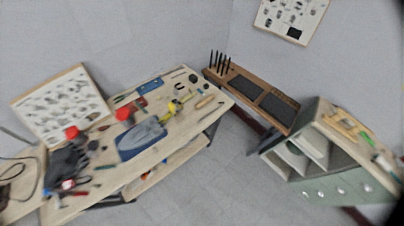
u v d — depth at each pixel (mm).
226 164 1165
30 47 283
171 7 608
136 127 529
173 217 827
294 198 840
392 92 265
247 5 792
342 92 516
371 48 306
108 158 444
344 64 455
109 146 483
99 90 627
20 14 205
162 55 789
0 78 233
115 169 416
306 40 556
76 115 487
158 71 852
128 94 704
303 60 666
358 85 420
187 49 900
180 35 778
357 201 347
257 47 927
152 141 507
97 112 552
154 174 875
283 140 795
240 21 923
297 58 696
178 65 936
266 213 796
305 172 744
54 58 375
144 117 601
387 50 243
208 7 759
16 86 295
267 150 994
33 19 246
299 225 660
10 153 349
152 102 672
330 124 474
